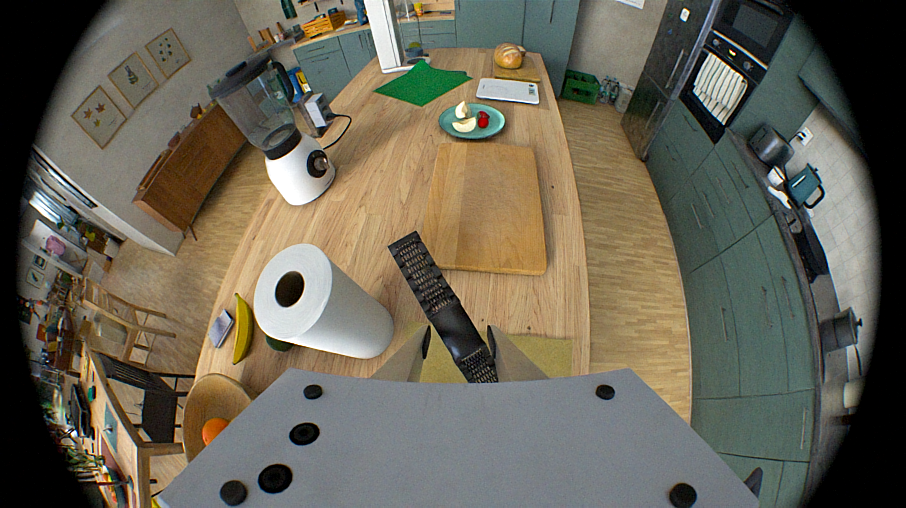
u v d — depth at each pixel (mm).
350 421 54
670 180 1375
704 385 855
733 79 553
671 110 1234
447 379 393
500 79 785
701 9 530
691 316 1151
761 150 585
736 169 718
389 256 504
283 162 470
